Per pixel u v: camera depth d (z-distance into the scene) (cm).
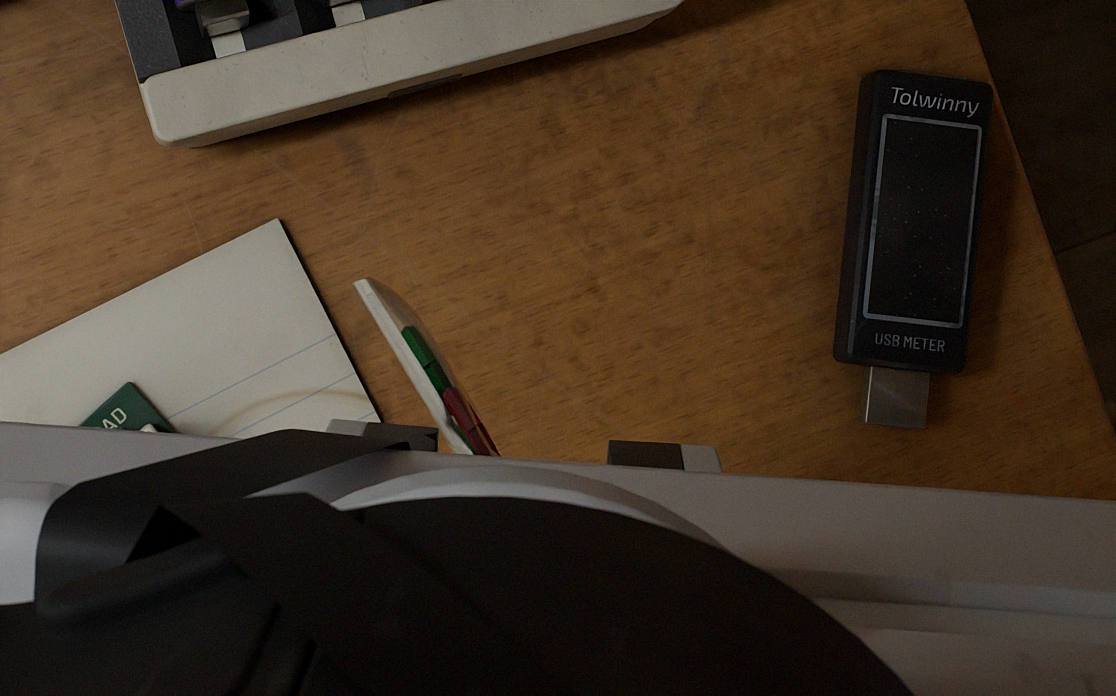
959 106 42.7
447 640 12.1
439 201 42.3
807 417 43.4
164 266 41.4
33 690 13.3
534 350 42.5
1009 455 44.0
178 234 41.5
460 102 42.4
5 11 41.0
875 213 42.4
